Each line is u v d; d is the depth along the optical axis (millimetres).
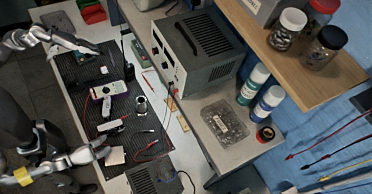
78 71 1217
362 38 505
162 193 917
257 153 806
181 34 780
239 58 804
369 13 476
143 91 1221
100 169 1027
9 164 1761
